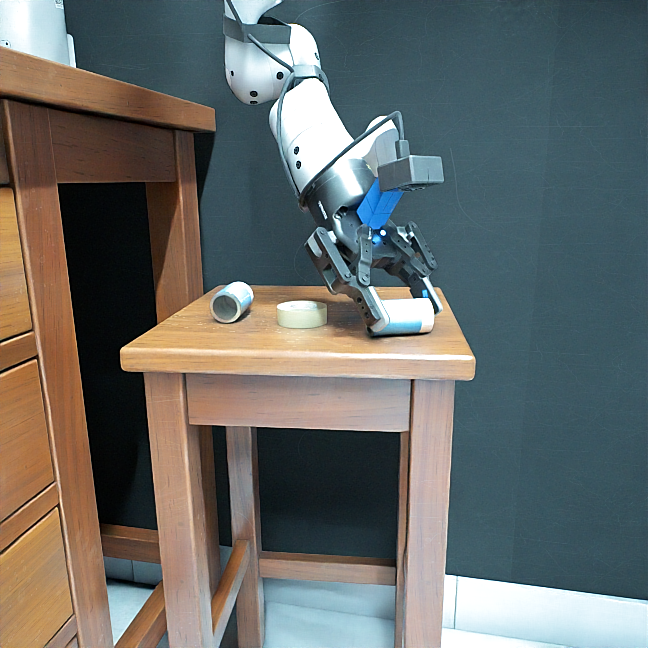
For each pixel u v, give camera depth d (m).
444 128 0.780
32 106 0.505
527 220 0.788
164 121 0.690
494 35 0.740
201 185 0.872
